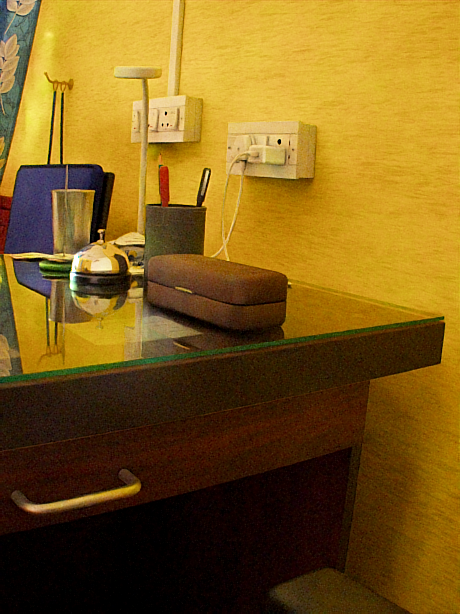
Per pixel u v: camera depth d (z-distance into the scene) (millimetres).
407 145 917
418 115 896
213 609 1034
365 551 1039
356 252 1012
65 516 547
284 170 1058
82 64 1675
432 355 784
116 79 1538
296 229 1110
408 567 970
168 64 1362
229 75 1209
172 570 1122
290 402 675
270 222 1158
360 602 407
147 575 1197
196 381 587
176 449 603
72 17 1714
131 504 585
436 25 849
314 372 670
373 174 972
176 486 611
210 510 1013
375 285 989
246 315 651
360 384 733
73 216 1079
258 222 1183
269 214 1158
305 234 1095
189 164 1330
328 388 687
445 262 887
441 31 845
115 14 1527
